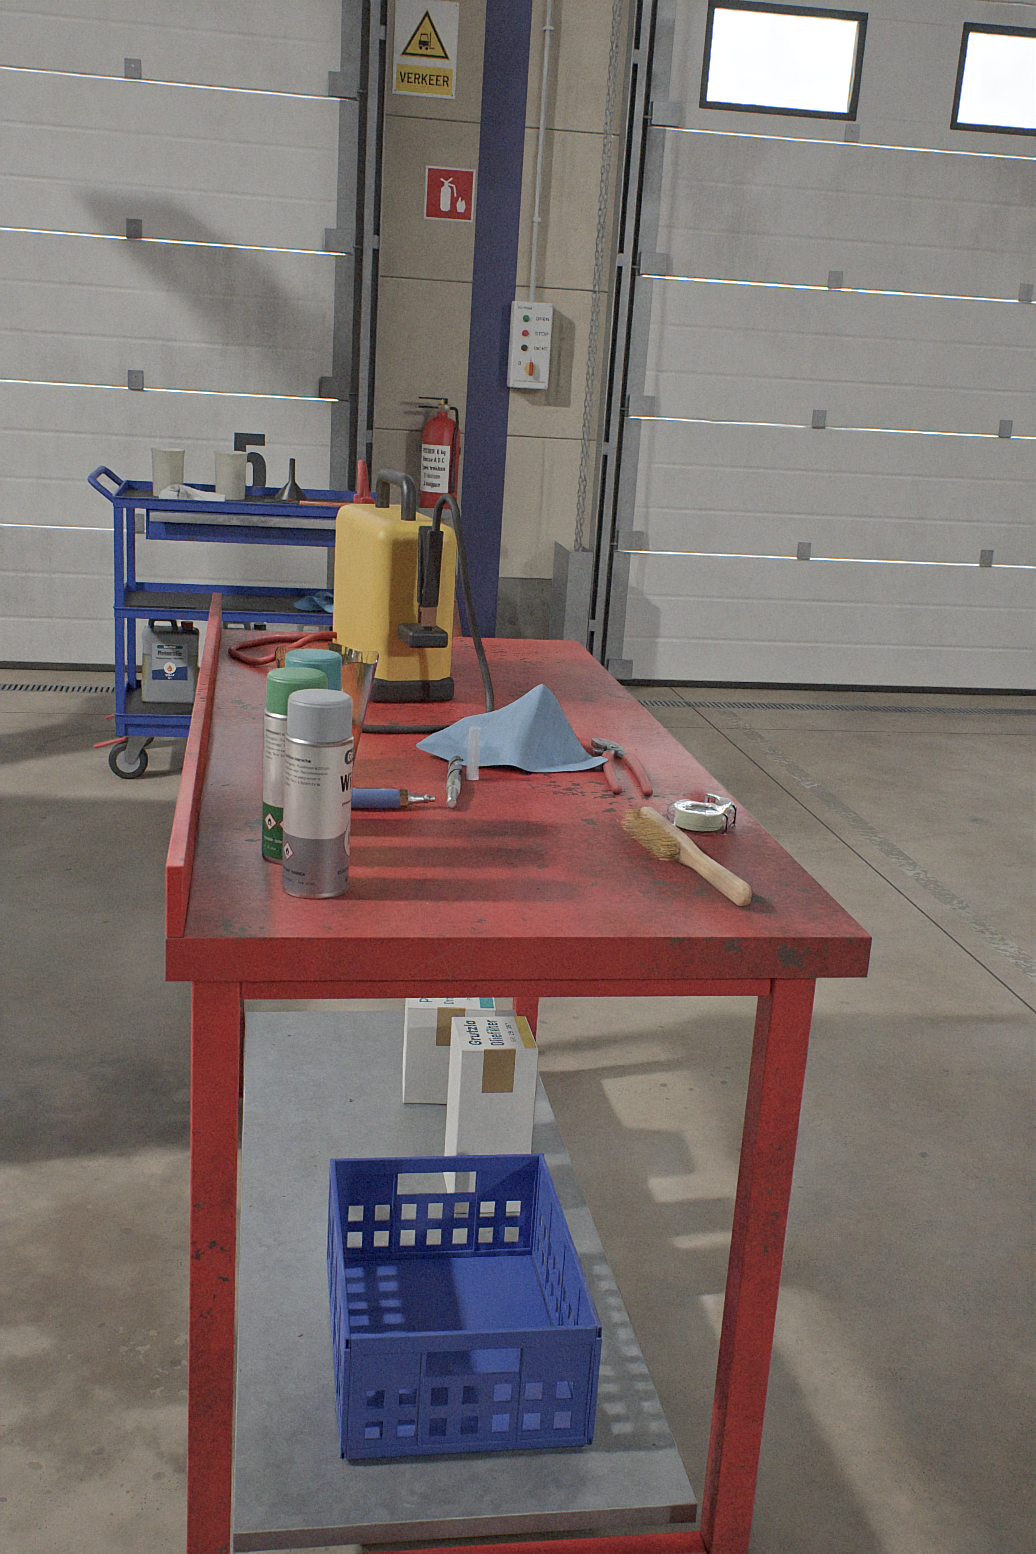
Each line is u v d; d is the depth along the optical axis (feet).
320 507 15.865
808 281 21.332
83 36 19.157
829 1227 8.856
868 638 22.911
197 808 5.689
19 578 20.809
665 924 5.030
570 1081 10.393
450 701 7.898
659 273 20.914
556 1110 9.990
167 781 16.519
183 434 20.621
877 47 20.627
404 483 7.731
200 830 5.663
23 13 18.997
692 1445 7.036
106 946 12.126
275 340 20.471
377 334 20.465
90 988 11.358
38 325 19.980
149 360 20.301
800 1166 9.498
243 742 6.882
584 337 21.273
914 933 13.494
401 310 20.806
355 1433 5.932
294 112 19.751
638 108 20.245
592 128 20.546
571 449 21.669
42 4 18.996
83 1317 7.658
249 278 20.211
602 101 20.473
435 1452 6.004
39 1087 9.875
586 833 5.911
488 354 21.134
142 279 20.017
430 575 7.391
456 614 19.908
